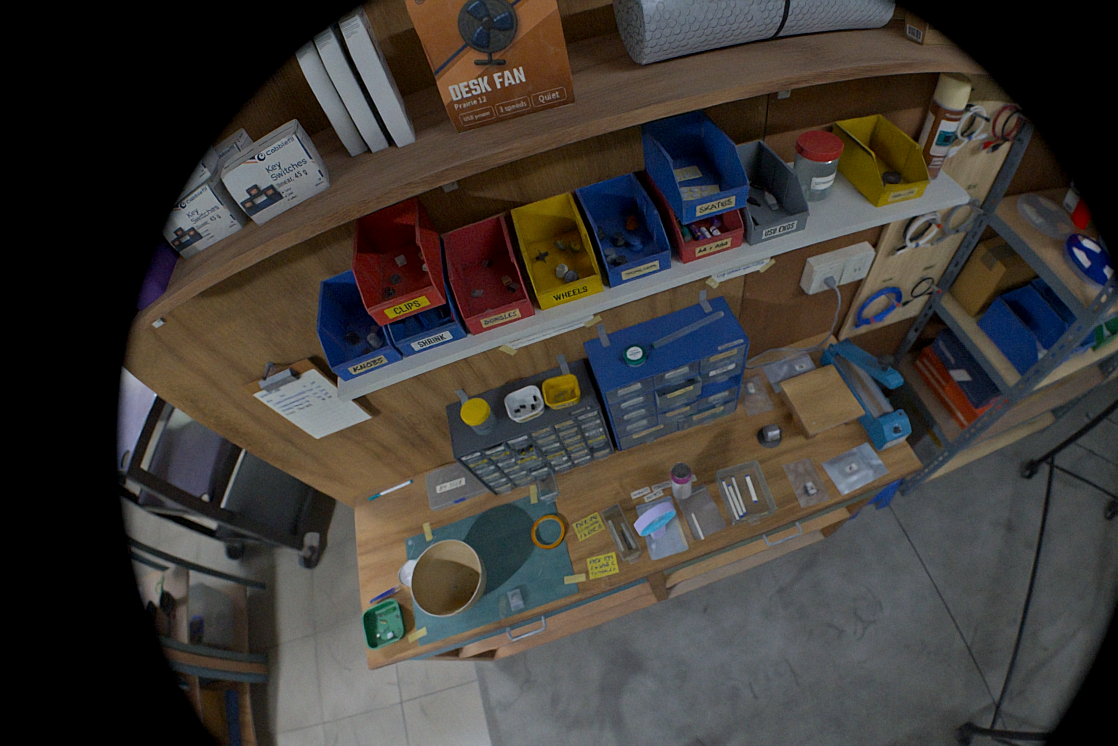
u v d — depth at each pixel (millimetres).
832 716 1559
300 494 2012
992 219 1040
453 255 714
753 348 1319
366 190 416
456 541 1064
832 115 737
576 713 1664
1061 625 1562
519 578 1125
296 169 399
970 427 1385
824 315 1289
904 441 1176
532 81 414
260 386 800
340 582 1998
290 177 401
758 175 770
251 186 385
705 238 712
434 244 647
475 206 692
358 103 402
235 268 410
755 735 1564
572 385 1058
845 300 1257
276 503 2005
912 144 690
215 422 857
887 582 1749
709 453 1224
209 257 413
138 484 1186
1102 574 1612
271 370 810
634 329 1047
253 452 978
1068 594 1610
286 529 1936
